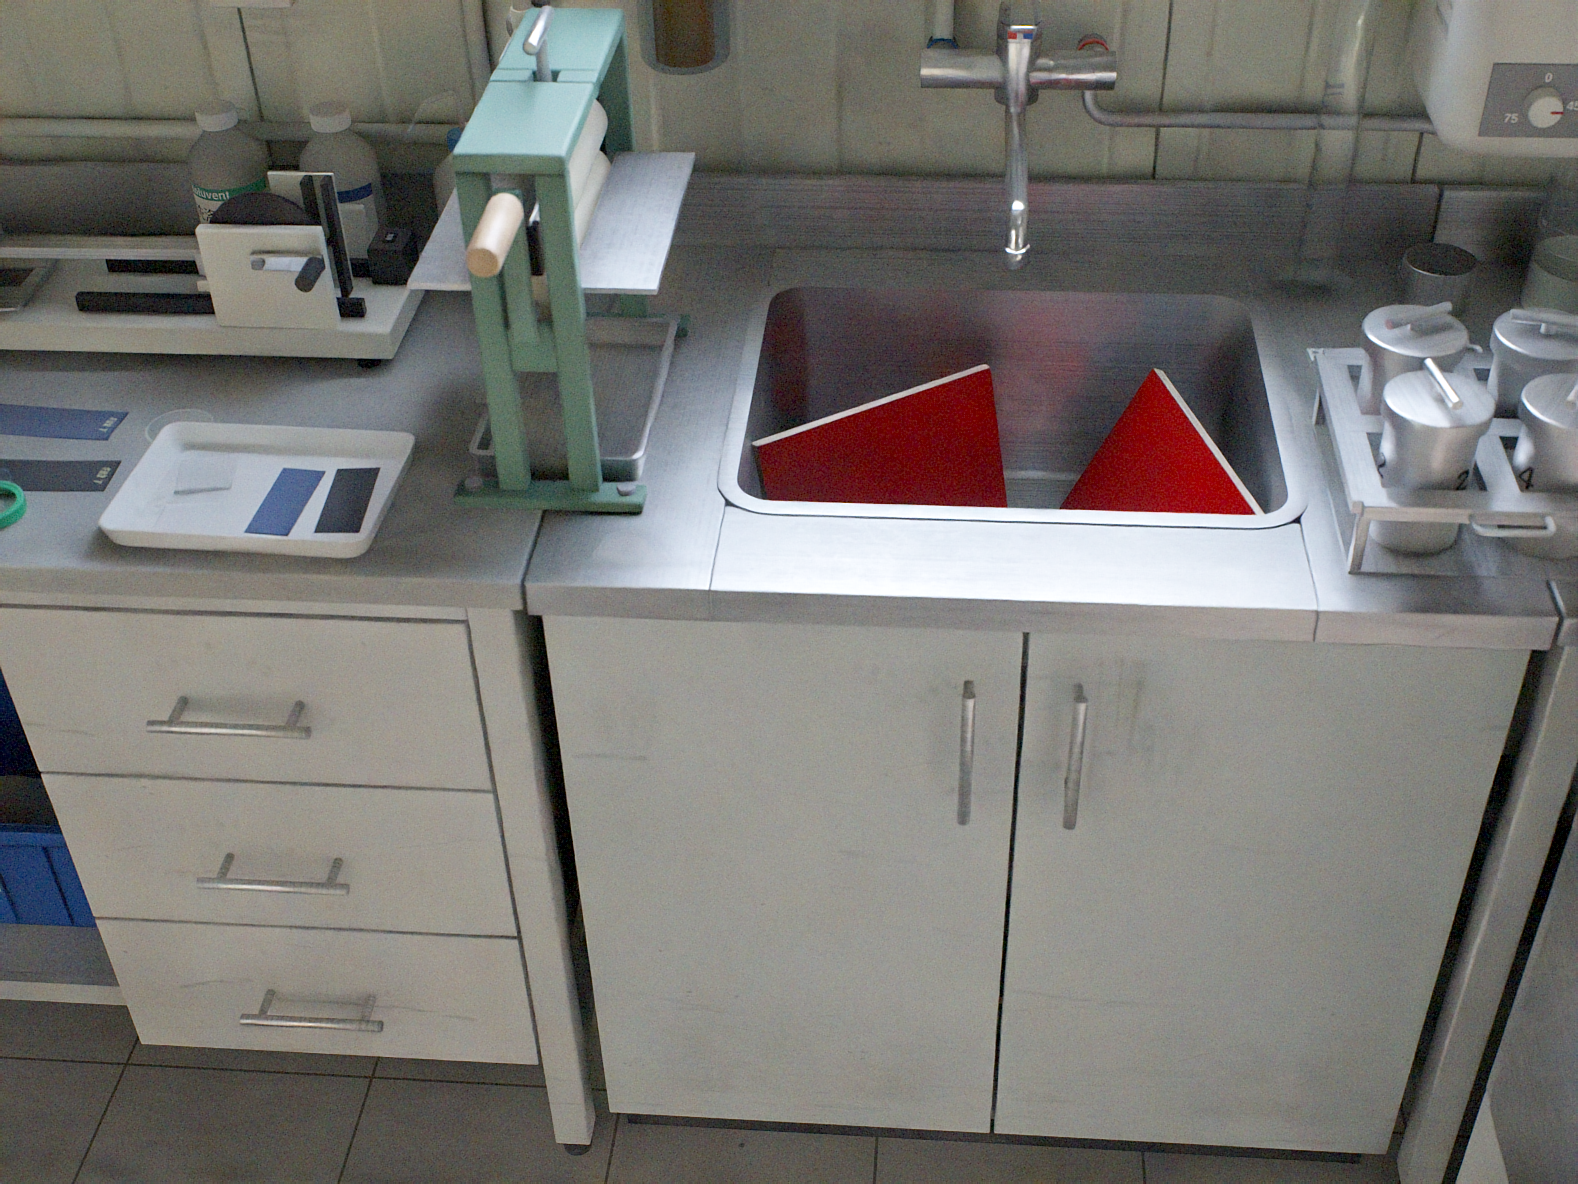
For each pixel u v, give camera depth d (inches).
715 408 70.10
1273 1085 76.10
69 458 68.31
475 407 70.49
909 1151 83.64
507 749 68.35
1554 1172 60.52
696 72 76.98
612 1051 78.14
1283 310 74.99
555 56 63.36
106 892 75.16
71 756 70.50
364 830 71.73
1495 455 61.49
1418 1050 80.18
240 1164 83.79
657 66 76.97
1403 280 74.27
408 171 79.34
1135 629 61.09
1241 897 69.52
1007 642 62.87
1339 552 62.37
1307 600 60.40
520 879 72.62
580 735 67.08
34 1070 88.09
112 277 75.37
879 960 73.29
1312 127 74.80
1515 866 67.96
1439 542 61.65
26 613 66.20
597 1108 85.78
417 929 75.05
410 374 72.45
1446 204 76.44
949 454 73.97
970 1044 76.01
